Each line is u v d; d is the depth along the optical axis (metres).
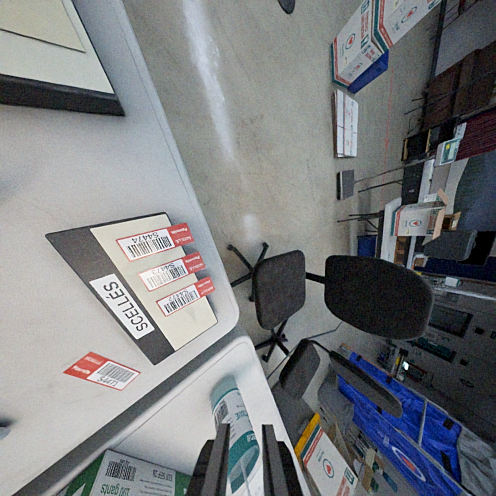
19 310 0.111
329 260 0.645
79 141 0.116
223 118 0.837
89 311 0.135
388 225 1.443
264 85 0.964
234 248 0.922
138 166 0.140
